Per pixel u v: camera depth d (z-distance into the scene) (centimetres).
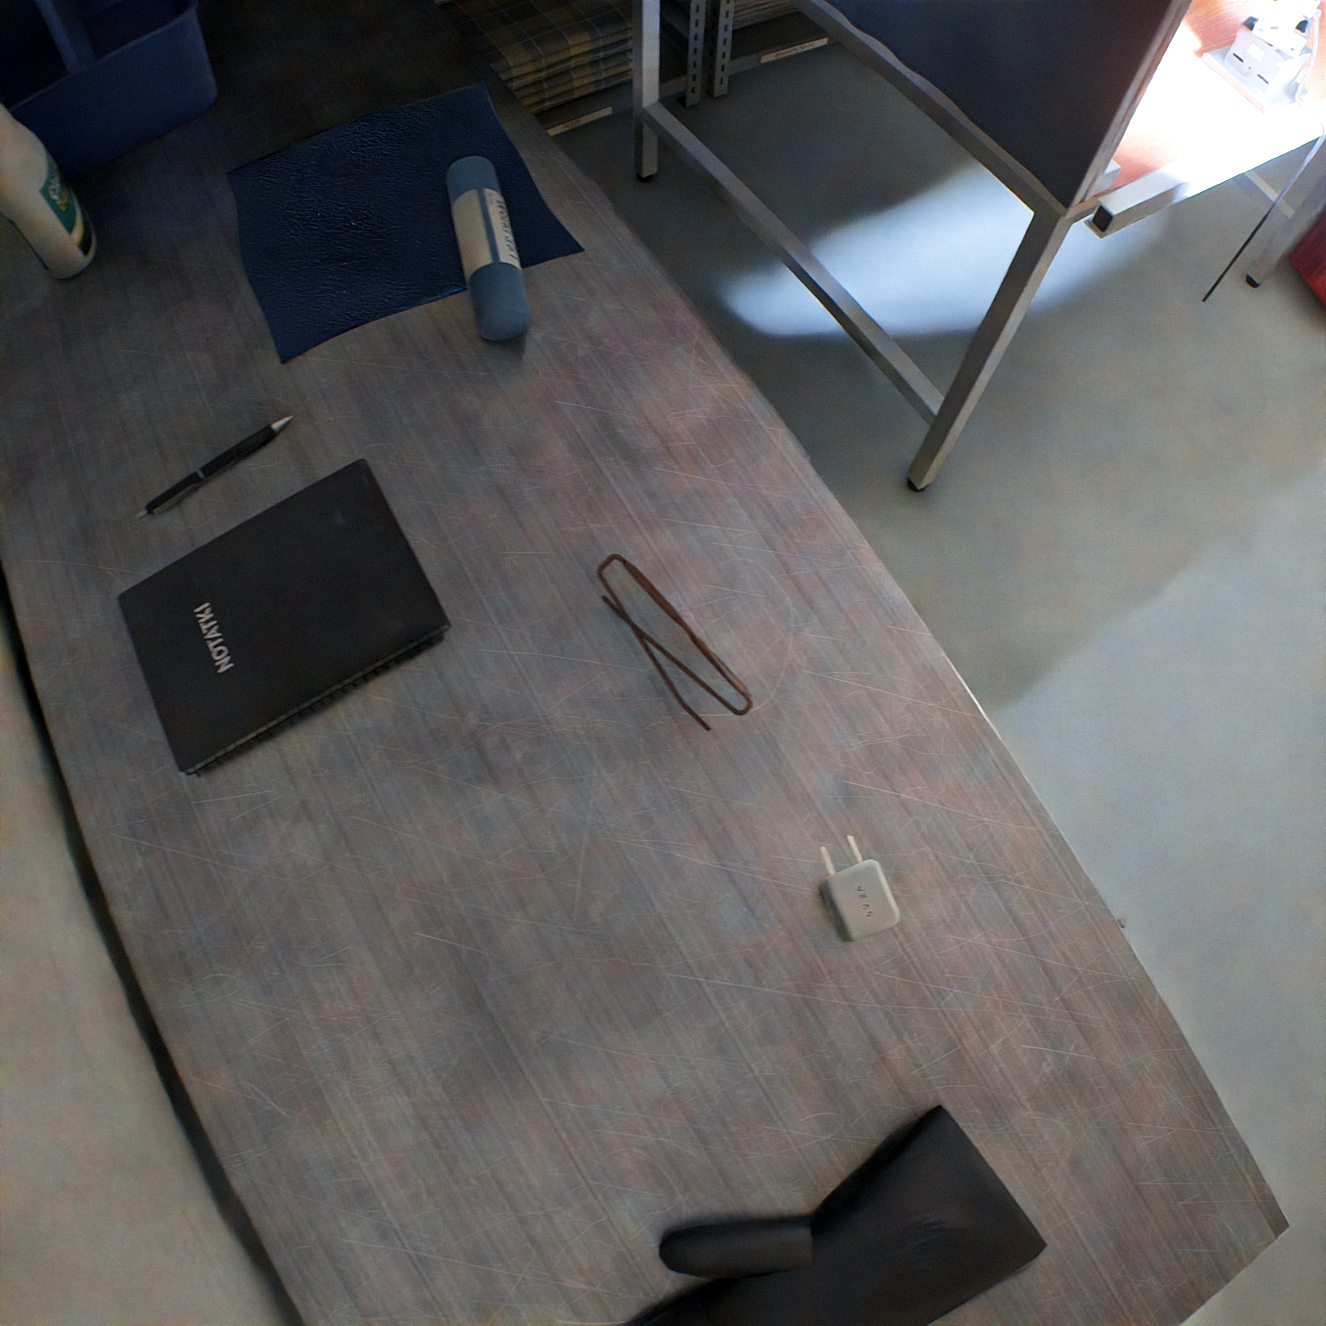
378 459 65.5
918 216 188.3
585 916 55.8
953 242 186.1
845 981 54.6
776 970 54.8
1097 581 161.2
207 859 56.4
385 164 75.1
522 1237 49.7
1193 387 175.8
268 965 54.5
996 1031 53.5
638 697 60.1
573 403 67.0
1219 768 150.3
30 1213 33.9
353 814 57.5
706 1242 47.3
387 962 54.7
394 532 62.3
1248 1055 134.6
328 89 79.0
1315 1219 124.9
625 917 55.8
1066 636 157.8
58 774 60.7
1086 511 165.7
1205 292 184.6
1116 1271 48.5
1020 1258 46.7
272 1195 50.0
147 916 55.2
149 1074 51.5
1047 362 176.4
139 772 58.1
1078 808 148.2
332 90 78.9
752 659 60.9
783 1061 53.1
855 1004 54.1
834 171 192.2
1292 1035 135.3
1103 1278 48.4
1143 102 102.2
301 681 59.0
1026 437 170.5
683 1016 53.9
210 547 62.0
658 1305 48.4
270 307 69.9
